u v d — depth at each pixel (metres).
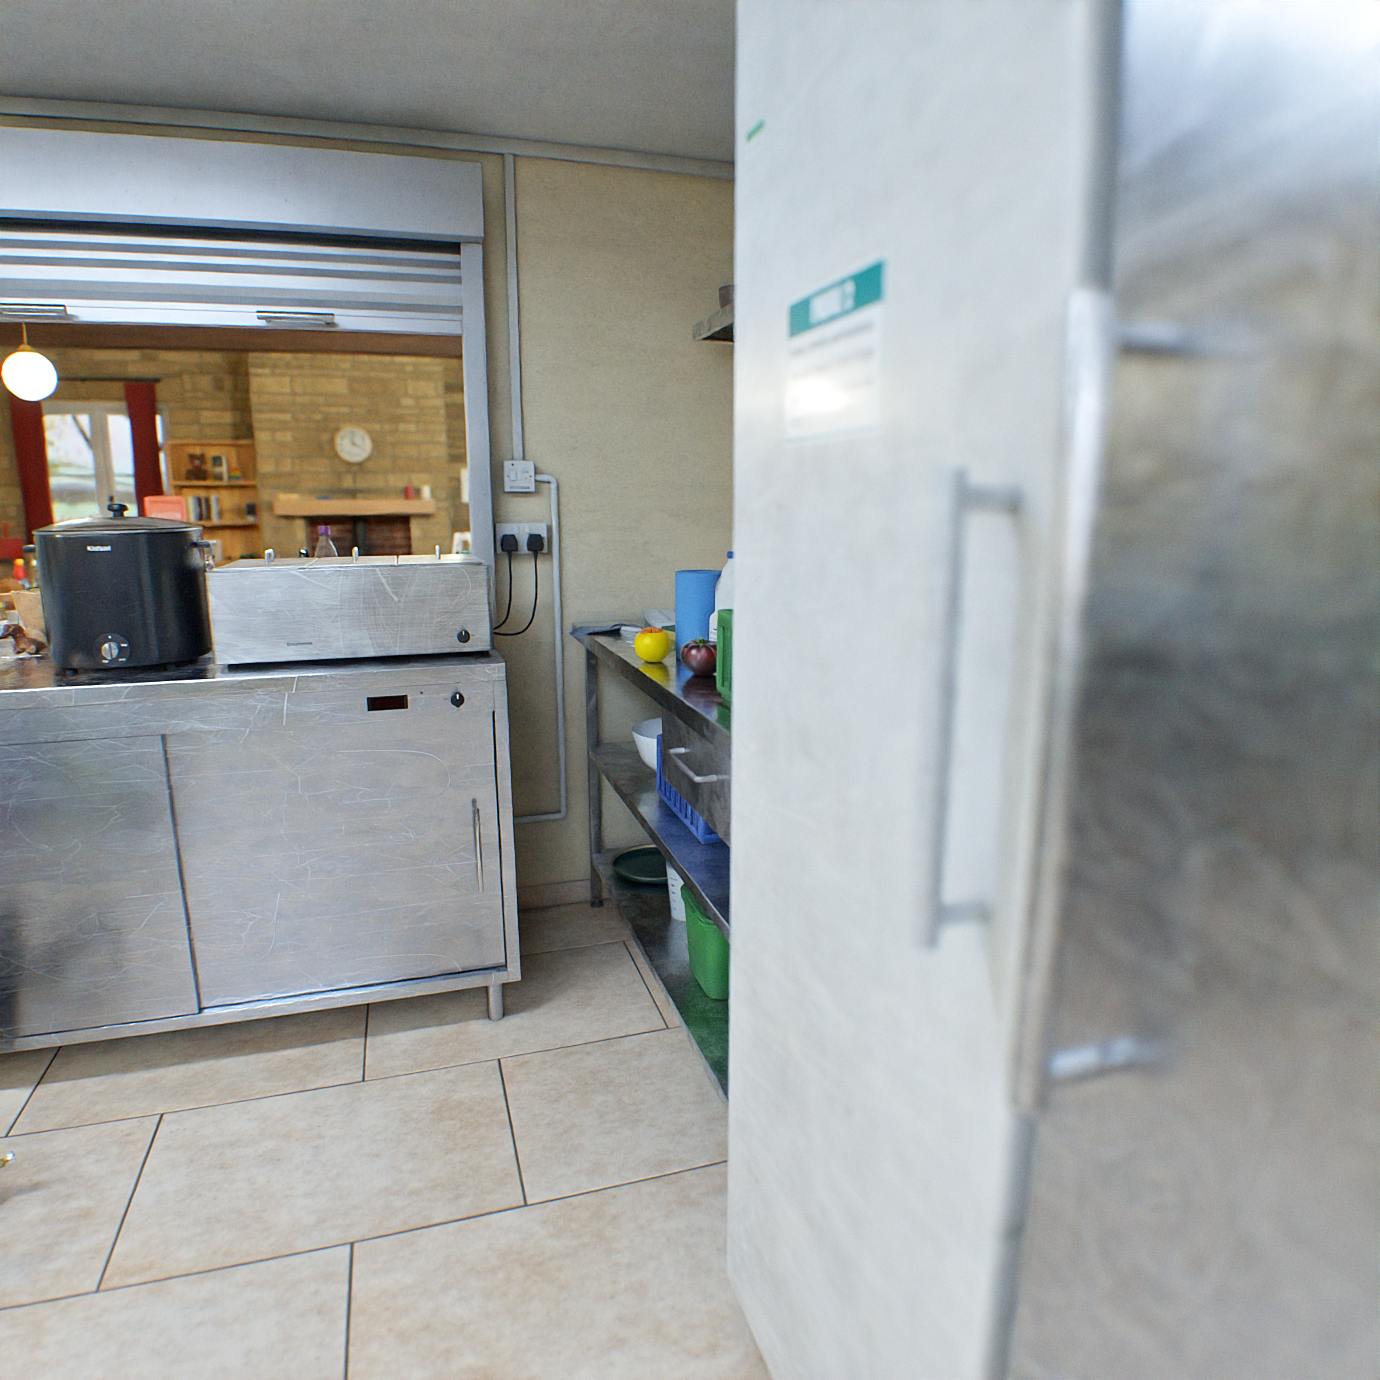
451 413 8.306
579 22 1.762
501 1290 1.416
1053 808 0.483
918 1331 0.790
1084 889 0.545
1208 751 0.451
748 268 1.018
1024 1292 0.621
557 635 2.641
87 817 1.789
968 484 0.649
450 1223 1.554
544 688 2.682
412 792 2.006
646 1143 1.760
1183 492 0.455
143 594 1.859
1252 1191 0.436
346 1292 1.406
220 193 2.055
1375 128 0.347
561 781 2.733
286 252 2.200
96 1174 1.646
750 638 1.088
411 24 1.757
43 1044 1.841
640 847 2.764
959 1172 0.713
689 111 2.186
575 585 2.650
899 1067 0.799
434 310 2.320
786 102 0.892
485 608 2.042
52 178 1.946
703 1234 1.533
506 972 2.131
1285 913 0.413
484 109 2.163
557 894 2.814
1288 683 0.406
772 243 0.950
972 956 0.681
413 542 8.053
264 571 1.885
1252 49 0.395
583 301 2.499
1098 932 0.535
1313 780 0.396
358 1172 1.673
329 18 1.724
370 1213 1.573
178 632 1.926
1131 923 0.509
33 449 7.256
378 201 2.161
